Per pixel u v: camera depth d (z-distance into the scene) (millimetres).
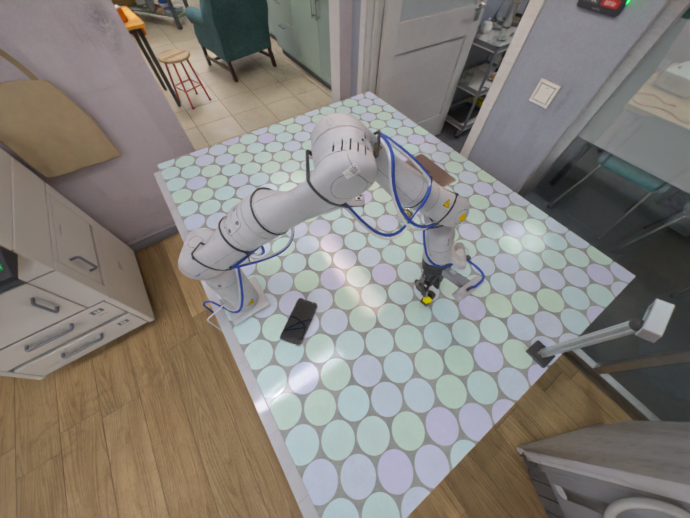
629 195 2266
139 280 1610
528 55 987
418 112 2313
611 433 1154
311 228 1021
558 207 2179
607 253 1935
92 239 1386
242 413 1362
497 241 998
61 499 1175
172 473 1228
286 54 3673
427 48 1871
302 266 928
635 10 738
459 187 1155
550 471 1083
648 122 1488
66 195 1420
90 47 1098
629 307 1707
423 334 803
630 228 2067
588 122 976
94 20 1054
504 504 1184
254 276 904
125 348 1529
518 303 862
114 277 1359
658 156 1536
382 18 1568
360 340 791
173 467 1240
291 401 702
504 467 1256
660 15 729
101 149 1316
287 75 3375
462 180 1180
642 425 1161
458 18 1814
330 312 838
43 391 1405
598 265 946
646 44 772
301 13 2837
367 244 983
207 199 1098
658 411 1390
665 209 2182
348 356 766
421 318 831
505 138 1206
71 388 1414
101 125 1297
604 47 820
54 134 1179
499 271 927
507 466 1258
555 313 845
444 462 636
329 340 790
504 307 854
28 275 949
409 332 806
